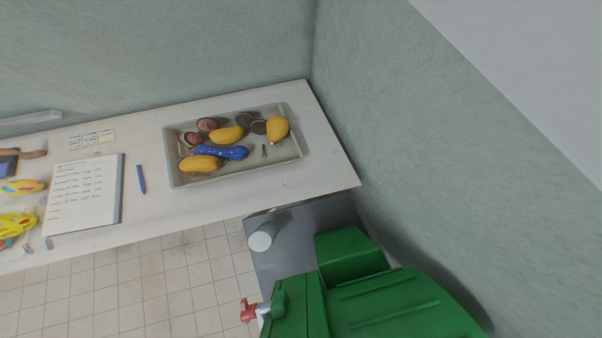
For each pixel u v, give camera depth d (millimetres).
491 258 187
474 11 120
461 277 248
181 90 490
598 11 80
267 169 459
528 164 126
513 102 120
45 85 373
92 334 1026
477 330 197
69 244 403
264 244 445
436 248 279
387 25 195
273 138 432
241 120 449
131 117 522
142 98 484
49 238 407
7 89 361
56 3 249
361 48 257
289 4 329
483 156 153
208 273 1125
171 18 304
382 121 280
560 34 91
